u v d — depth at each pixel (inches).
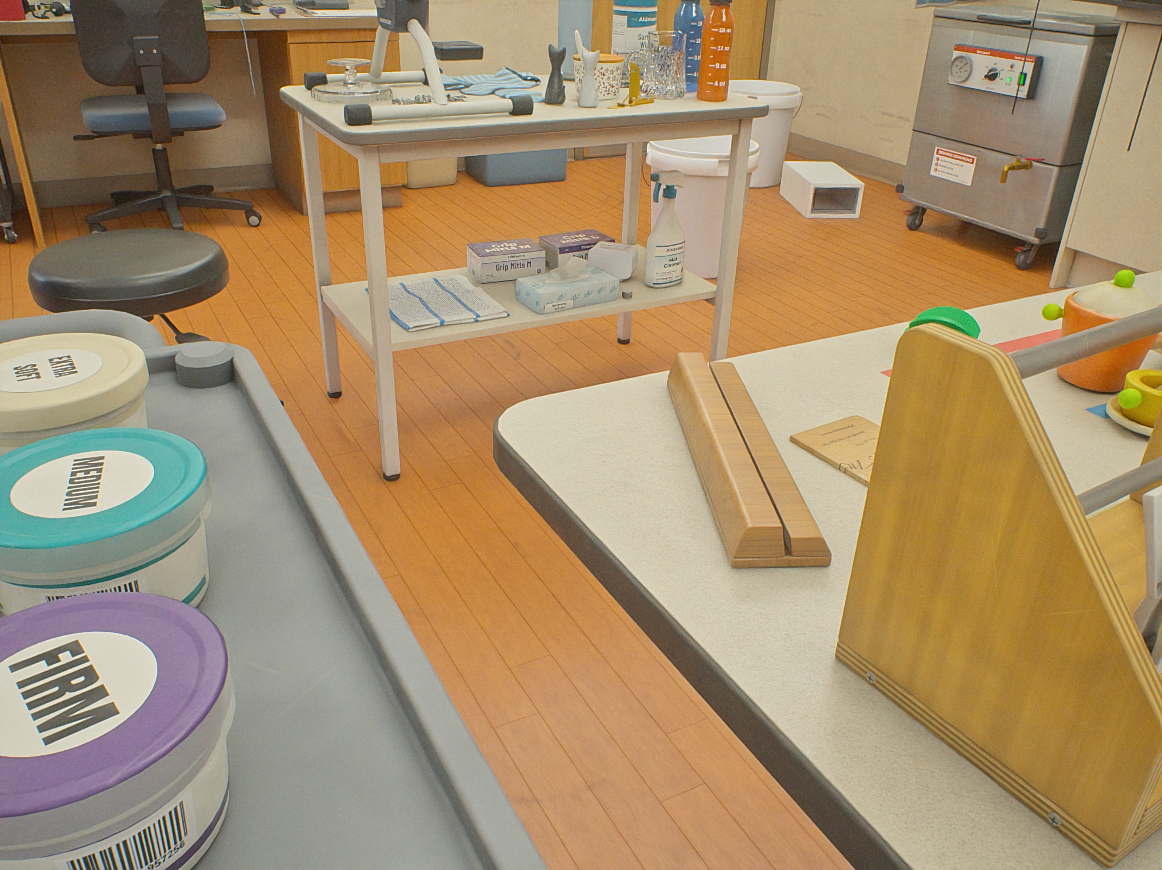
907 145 177.78
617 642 64.34
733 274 89.68
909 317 120.08
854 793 16.45
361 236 143.10
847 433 27.82
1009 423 14.75
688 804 52.69
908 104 175.66
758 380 31.27
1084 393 31.15
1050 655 15.13
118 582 12.16
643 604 21.39
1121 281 30.09
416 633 64.53
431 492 80.32
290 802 10.66
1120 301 29.77
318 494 15.41
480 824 9.93
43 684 9.47
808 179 159.09
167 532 12.28
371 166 69.21
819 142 197.65
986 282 133.03
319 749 11.34
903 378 16.27
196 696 9.33
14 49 141.18
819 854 50.10
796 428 28.36
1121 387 30.94
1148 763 14.16
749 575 21.88
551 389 98.59
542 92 84.09
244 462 17.16
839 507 24.57
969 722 16.87
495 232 146.99
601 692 60.13
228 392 19.62
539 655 62.97
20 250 132.60
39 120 146.49
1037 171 131.55
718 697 19.28
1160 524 15.55
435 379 99.87
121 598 10.61
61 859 8.63
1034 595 15.12
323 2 147.06
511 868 9.46
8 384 15.32
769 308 121.40
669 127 79.83
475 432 89.89
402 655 12.13
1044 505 14.58
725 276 89.38
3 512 12.13
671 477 25.64
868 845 15.89
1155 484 23.81
